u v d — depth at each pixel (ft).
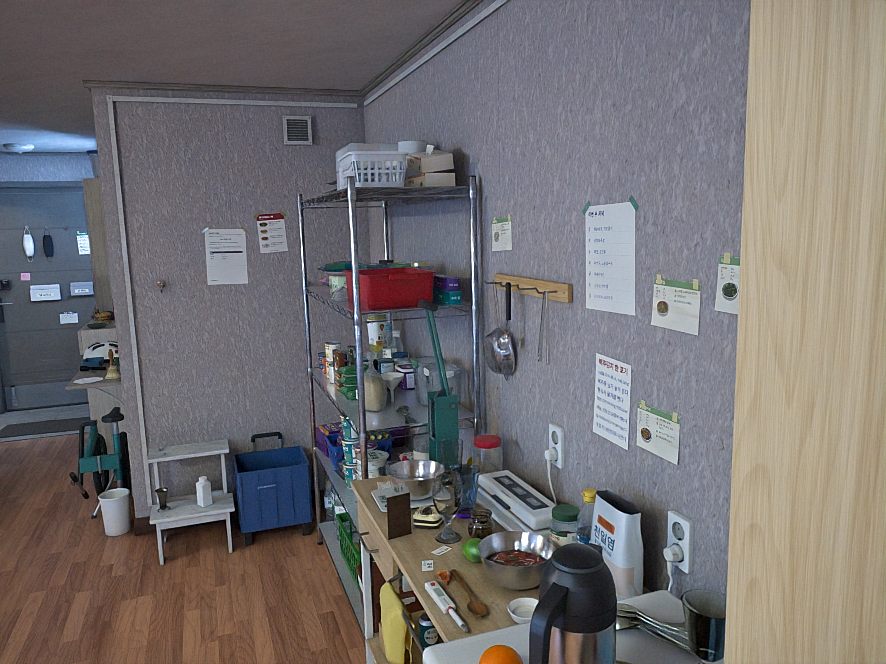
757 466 1.522
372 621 7.632
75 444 17.600
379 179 8.588
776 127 1.400
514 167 6.866
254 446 12.537
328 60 10.080
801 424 1.399
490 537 5.499
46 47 8.947
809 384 1.373
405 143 8.663
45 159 20.273
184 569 10.940
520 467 7.293
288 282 12.501
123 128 11.258
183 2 7.338
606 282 5.465
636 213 5.025
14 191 20.317
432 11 7.895
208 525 12.545
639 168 4.950
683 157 4.498
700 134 4.332
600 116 5.366
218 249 12.014
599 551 3.334
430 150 8.102
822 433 1.353
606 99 5.271
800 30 1.328
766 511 1.508
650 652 4.011
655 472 5.053
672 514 4.845
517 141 6.758
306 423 12.979
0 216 20.286
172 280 11.833
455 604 4.991
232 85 11.636
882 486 1.240
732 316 4.193
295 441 12.955
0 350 20.766
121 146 11.285
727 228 4.175
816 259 1.334
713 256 4.308
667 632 4.199
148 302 11.753
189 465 12.360
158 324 11.855
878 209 1.205
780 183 1.402
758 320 1.486
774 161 1.412
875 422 1.243
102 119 11.138
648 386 5.052
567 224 5.973
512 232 7.027
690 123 4.410
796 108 1.351
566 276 6.059
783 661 1.495
